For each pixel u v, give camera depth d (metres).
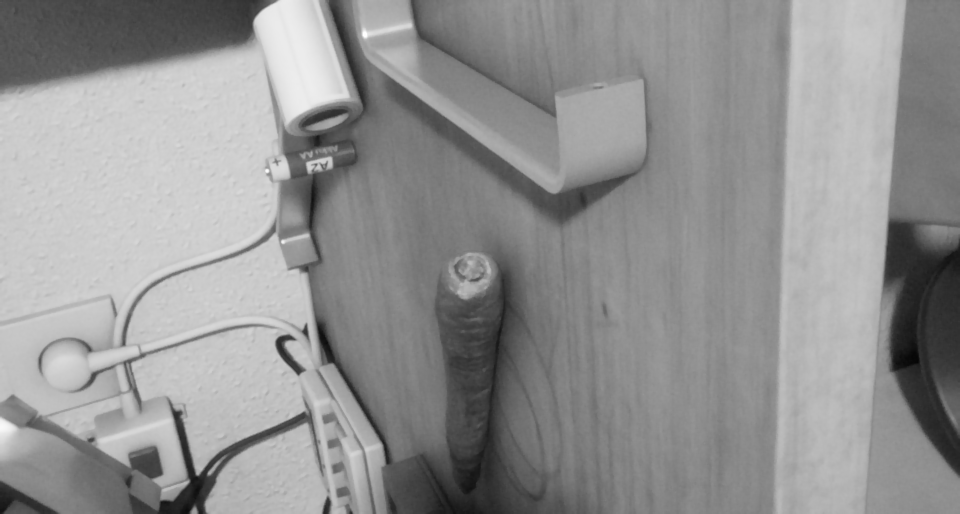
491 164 0.429
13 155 0.808
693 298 0.304
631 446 0.370
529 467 0.480
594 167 0.302
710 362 0.304
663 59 0.287
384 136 0.569
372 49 0.457
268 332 0.943
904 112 0.595
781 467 0.285
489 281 0.429
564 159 0.298
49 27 0.784
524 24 0.365
